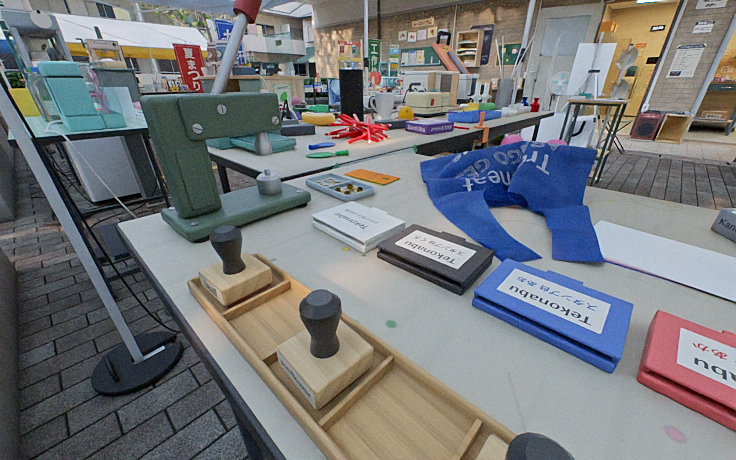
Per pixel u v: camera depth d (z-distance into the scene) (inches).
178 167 12.58
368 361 6.97
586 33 202.22
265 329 8.53
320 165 25.26
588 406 6.66
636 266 11.47
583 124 151.72
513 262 10.77
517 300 8.91
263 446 6.16
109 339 43.86
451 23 261.57
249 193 16.72
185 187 12.97
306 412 5.99
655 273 11.06
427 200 18.00
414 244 11.90
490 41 245.68
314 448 5.89
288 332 8.43
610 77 311.11
